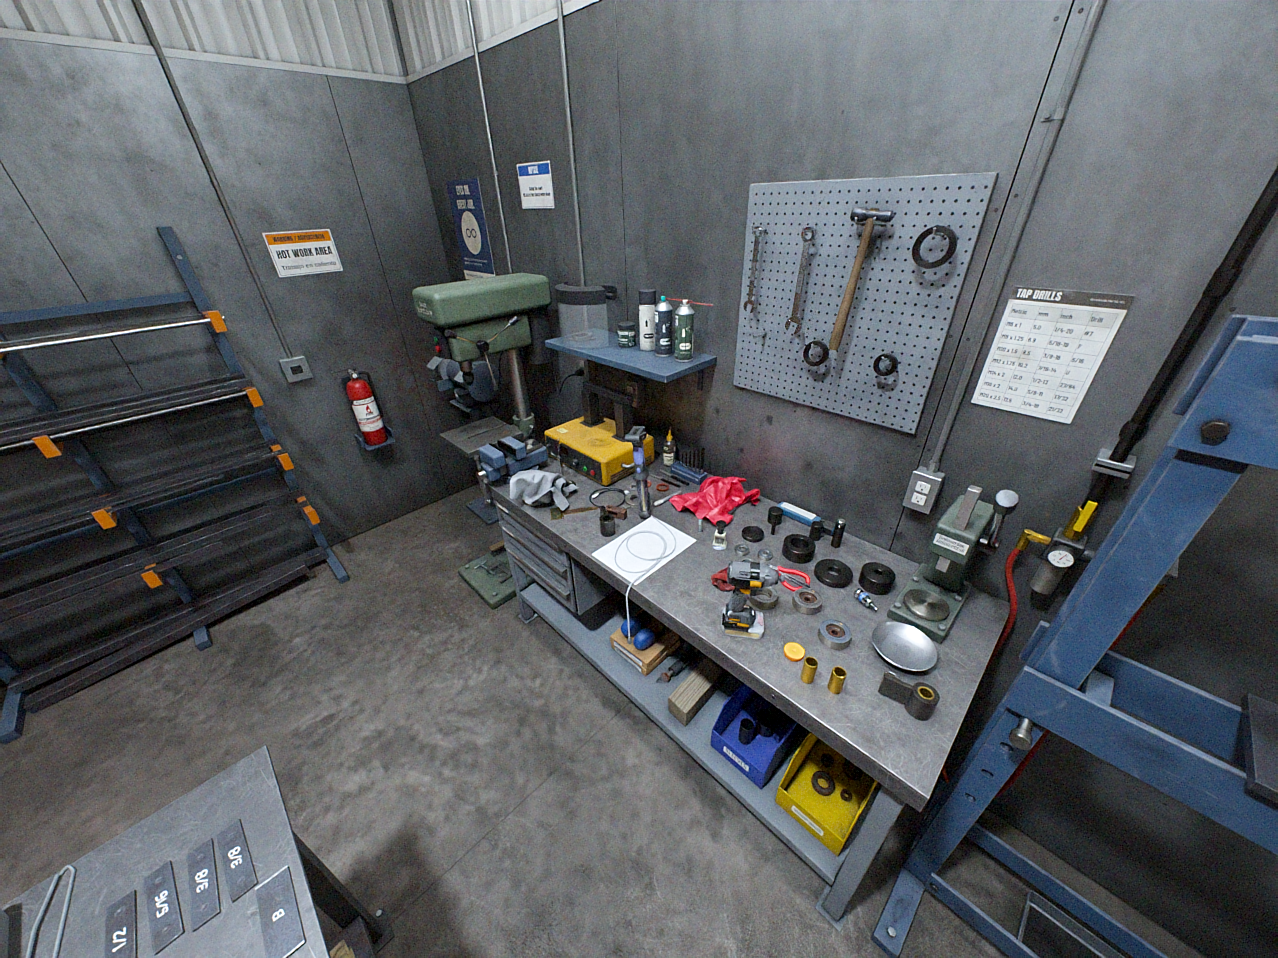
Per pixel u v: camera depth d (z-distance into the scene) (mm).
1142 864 1349
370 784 1790
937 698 1017
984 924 1273
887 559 1494
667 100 1470
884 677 1069
